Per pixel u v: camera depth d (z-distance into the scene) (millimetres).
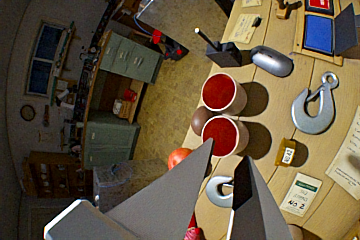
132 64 1581
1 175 649
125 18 1475
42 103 1325
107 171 1050
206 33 914
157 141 1723
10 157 995
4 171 747
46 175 1437
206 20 787
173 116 1562
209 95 302
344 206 93
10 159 988
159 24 798
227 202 265
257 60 257
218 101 332
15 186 984
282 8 197
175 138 1497
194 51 1127
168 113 1631
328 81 155
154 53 1714
